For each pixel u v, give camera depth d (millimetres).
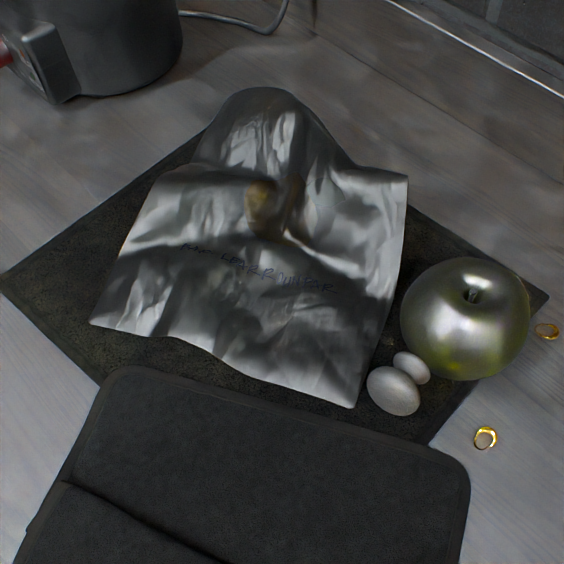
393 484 363
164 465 371
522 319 356
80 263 451
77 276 445
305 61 575
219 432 380
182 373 404
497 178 497
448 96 521
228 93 552
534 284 443
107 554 337
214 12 615
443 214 478
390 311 427
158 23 515
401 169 503
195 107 543
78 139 523
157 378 399
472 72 487
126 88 535
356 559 342
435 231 463
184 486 365
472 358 353
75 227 468
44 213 481
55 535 345
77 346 415
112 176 501
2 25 482
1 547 352
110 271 447
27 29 473
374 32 537
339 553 343
